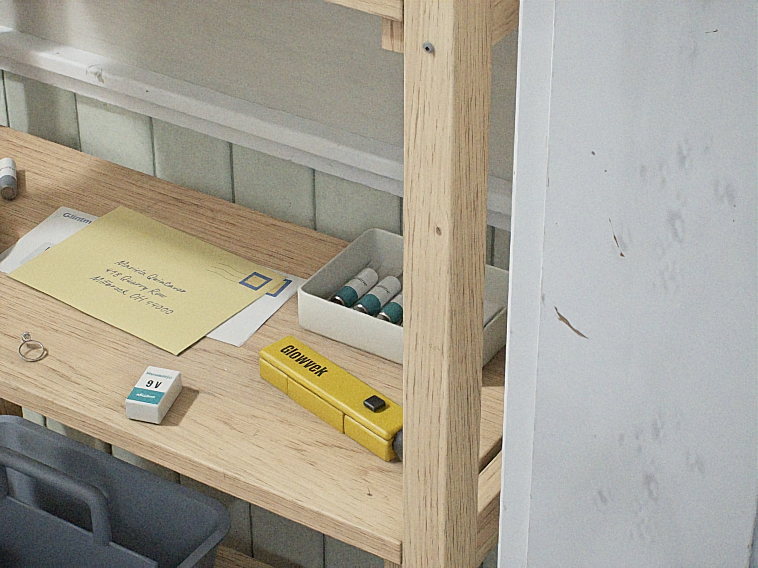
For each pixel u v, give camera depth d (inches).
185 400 55.79
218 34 64.51
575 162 34.49
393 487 52.51
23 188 65.73
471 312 46.70
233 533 77.15
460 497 49.58
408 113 43.37
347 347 57.94
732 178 32.84
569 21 33.11
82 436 79.51
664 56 32.41
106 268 61.38
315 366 55.39
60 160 67.30
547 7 33.46
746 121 32.15
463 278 45.72
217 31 64.47
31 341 57.80
